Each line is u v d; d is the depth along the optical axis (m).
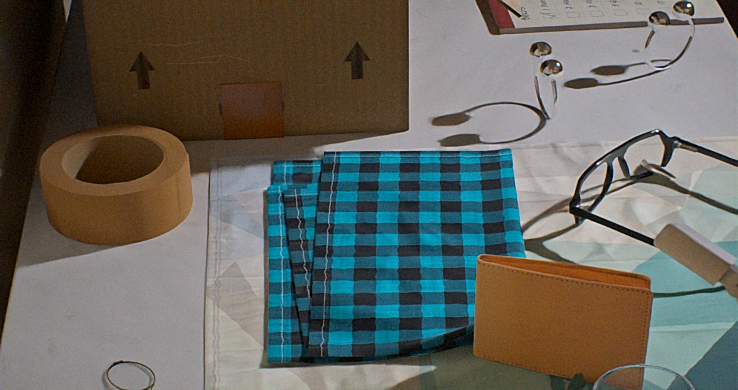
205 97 1.361
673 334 1.155
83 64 1.508
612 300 1.067
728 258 0.634
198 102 1.364
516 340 1.112
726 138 1.383
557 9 1.576
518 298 1.091
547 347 1.106
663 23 1.440
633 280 1.072
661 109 1.427
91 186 1.241
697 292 1.197
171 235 1.269
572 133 1.393
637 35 1.546
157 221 1.259
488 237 1.253
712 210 1.289
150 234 1.262
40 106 1.523
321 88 1.364
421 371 1.124
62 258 1.244
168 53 1.334
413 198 1.300
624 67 1.492
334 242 1.250
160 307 1.190
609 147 1.372
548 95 1.449
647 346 1.079
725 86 1.461
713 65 1.495
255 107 1.369
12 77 1.375
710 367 1.123
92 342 1.155
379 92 1.371
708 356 1.133
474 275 1.211
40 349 1.149
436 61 1.504
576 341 1.094
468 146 1.375
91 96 1.457
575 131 1.396
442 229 1.263
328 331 1.156
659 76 1.477
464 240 1.250
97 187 1.239
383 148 1.375
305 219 1.278
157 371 1.128
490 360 1.133
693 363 1.127
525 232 1.266
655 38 1.541
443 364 1.130
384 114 1.385
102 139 1.306
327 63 1.350
